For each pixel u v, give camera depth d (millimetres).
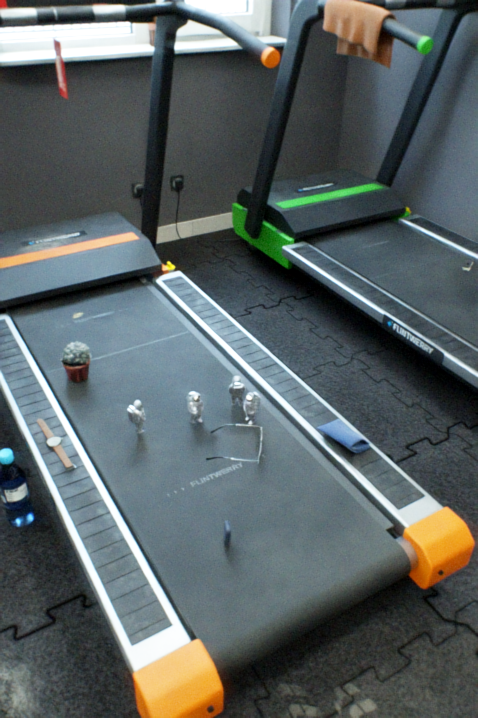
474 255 2713
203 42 2950
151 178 2418
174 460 1647
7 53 2592
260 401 1868
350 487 1586
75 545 1405
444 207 3034
